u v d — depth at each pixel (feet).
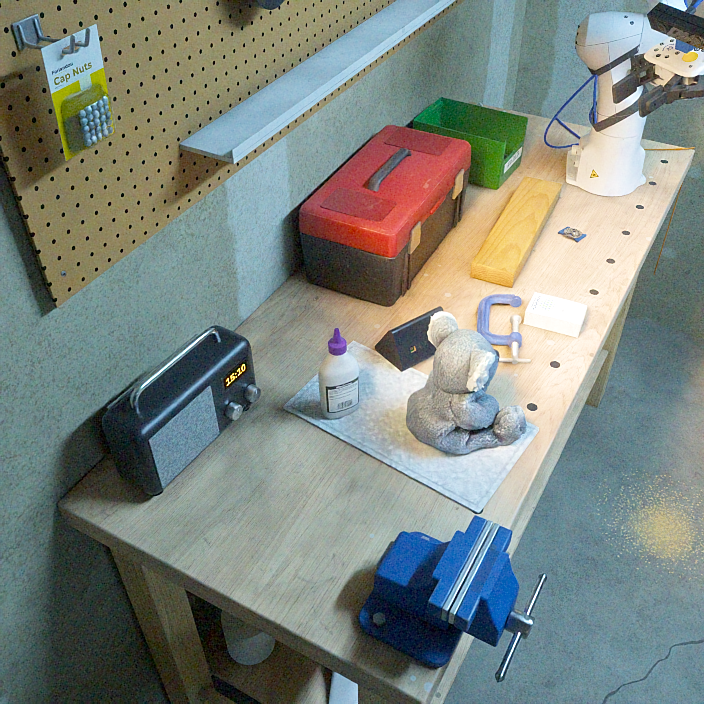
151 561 3.676
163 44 3.393
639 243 5.468
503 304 4.984
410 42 5.734
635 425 8.051
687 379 8.542
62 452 3.800
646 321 9.284
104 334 3.790
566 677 6.096
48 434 3.670
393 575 3.270
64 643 4.337
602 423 8.079
